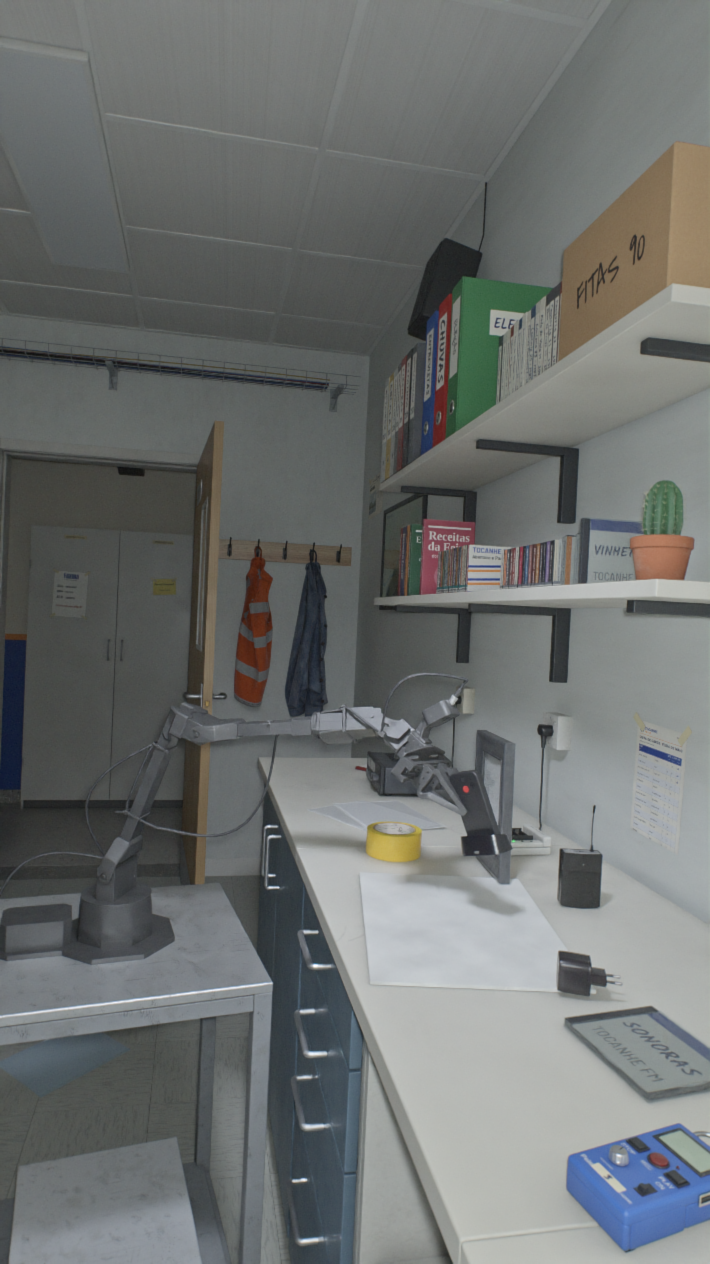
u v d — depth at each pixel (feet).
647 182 3.332
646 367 3.790
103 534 16.347
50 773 16.273
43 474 16.649
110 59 6.211
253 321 11.660
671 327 3.277
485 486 7.402
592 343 3.618
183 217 8.660
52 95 6.554
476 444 5.471
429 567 6.963
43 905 4.472
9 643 16.610
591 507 5.375
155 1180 4.794
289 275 9.994
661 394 4.211
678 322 3.221
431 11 5.571
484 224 7.683
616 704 4.953
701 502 4.195
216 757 12.644
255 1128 4.021
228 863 12.710
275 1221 5.536
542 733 5.564
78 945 4.296
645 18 4.953
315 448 12.819
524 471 6.520
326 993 4.027
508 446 5.463
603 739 5.091
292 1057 5.126
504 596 4.529
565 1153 2.150
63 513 16.749
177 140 7.243
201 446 12.463
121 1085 7.026
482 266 7.738
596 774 5.160
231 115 6.843
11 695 16.646
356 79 6.313
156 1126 6.492
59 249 9.400
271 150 7.330
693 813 4.153
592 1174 1.926
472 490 7.555
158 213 8.596
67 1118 6.542
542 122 6.455
